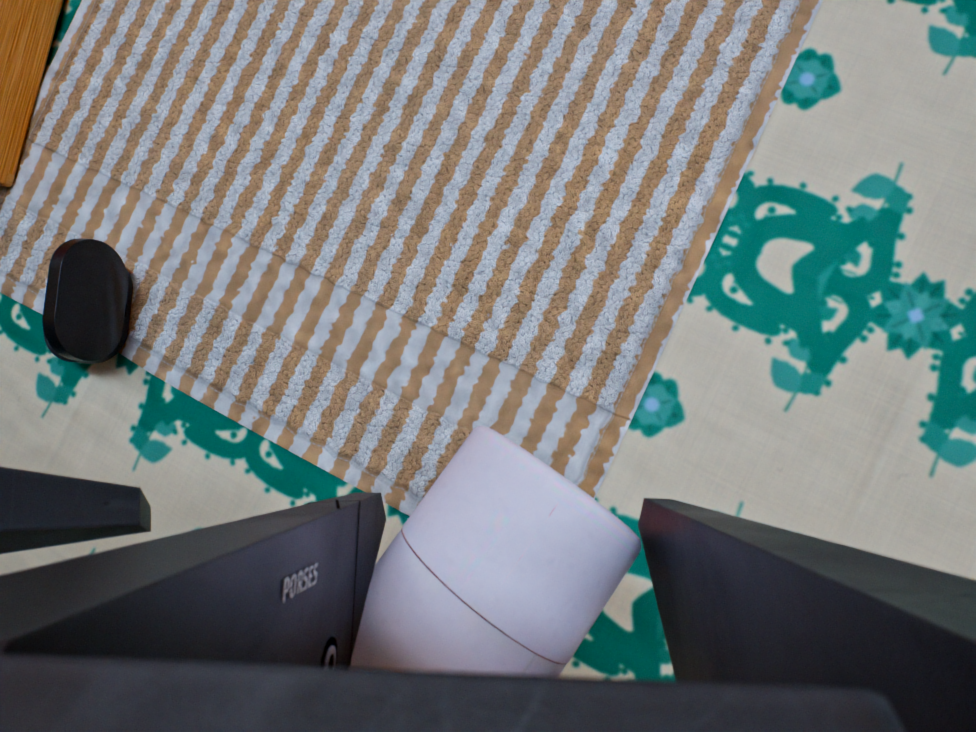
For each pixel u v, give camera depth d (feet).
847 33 0.850
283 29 0.977
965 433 0.777
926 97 0.825
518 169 0.892
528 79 0.903
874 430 0.794
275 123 0.962
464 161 0.906
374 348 0.899
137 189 0.990
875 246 0.817
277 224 0.944
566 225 0.872
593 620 0.375
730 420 0.824
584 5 0.901
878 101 0.835
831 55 0.851
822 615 0.171
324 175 0.940
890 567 0.186
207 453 0.939
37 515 0.247
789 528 0.799
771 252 0.837
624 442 0.843
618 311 0.848
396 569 0.371
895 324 0.803
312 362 0.912
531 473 0.356
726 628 0.248
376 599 0.366
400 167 0.921
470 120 0.911
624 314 0.846
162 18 1.015
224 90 0.983
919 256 0.807
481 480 0.369
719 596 0.256
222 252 0.954
